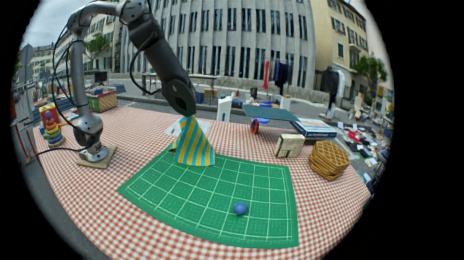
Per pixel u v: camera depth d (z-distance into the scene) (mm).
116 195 221
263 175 330
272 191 264
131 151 410
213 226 185
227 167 374
